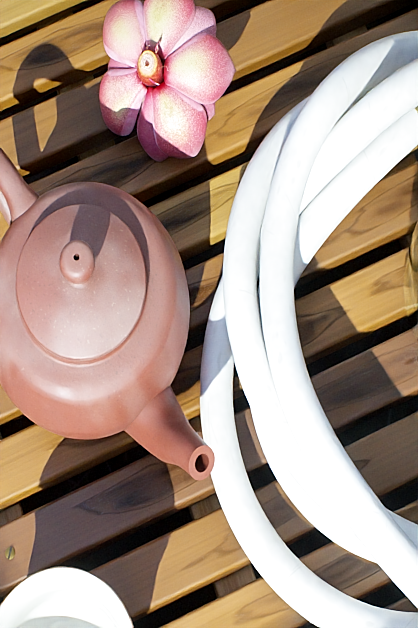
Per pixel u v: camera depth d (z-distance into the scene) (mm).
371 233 546
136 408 490
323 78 562
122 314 474
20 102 569
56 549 517
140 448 577
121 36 531
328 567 514
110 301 473
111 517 520
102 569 515
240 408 580
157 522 569
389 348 534
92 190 495
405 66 502
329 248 545
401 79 501
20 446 527
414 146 537
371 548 476
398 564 473
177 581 514
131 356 479
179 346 496
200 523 519
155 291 484
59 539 518
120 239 480
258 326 507
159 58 520
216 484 511
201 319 538
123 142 556
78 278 461
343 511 478
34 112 560
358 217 548
